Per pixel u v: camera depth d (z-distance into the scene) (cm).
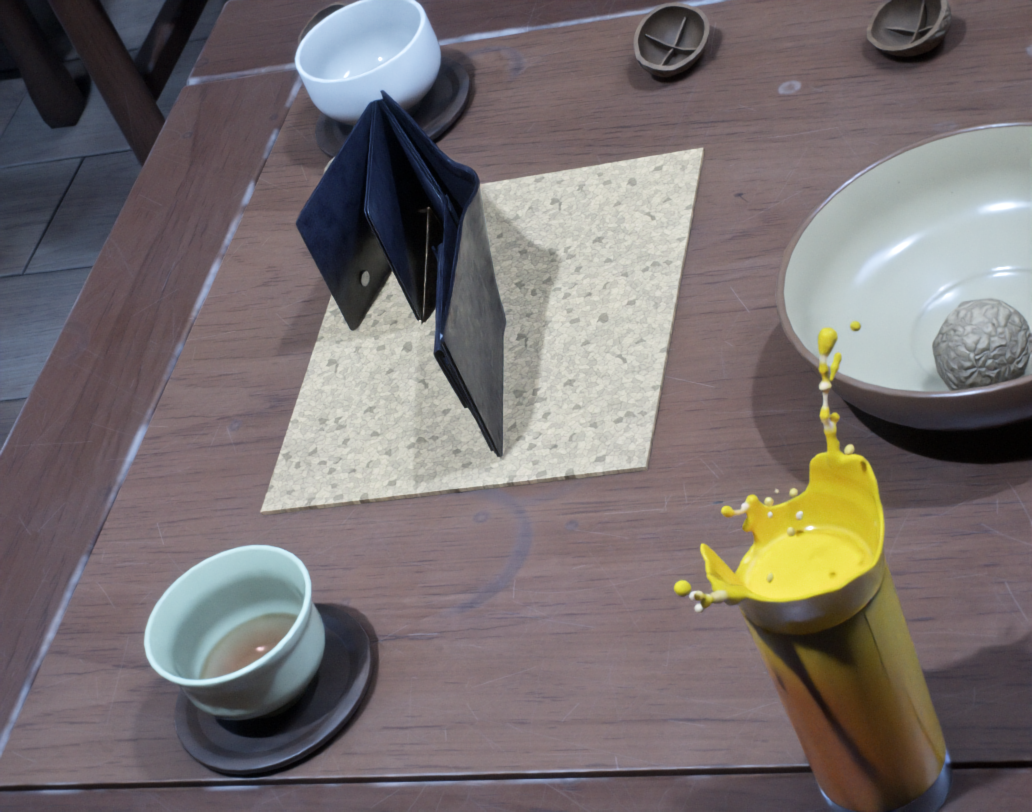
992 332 85.7
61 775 91.1
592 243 103.2
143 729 91.4
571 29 116.2
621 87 111.3
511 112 112.8
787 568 71.8
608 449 93.5
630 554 89.3
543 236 104.7
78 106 212.7
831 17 109.6
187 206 116.4
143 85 181.6
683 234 101.5
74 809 89.5
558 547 90.8
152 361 108.2
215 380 105.6
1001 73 102.4
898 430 89.2
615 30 114.9
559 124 110.8
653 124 108.3
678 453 92.3
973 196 93.7
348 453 98.6
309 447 99.8
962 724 78.5
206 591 89.8
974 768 77.6
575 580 89.3
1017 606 81.3
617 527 90.5
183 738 89.4
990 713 78.5
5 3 203.3
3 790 92.0
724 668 83.7
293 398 102.8
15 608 99.0
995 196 93.5
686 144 106.4
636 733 83.0
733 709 82.3
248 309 108.6
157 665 86.5
